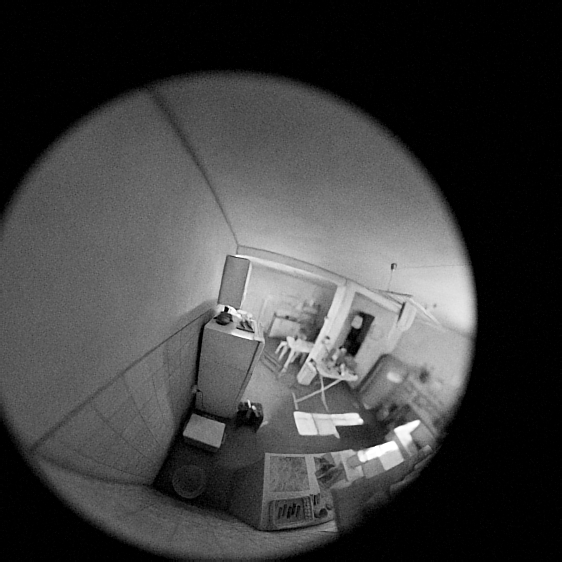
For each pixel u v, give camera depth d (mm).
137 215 250
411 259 299
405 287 623
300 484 320
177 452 899
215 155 287
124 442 316
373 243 469
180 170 289
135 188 195
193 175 363
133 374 400
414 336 1054
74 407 152
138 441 415
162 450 713
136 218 252
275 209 646
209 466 825
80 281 170
